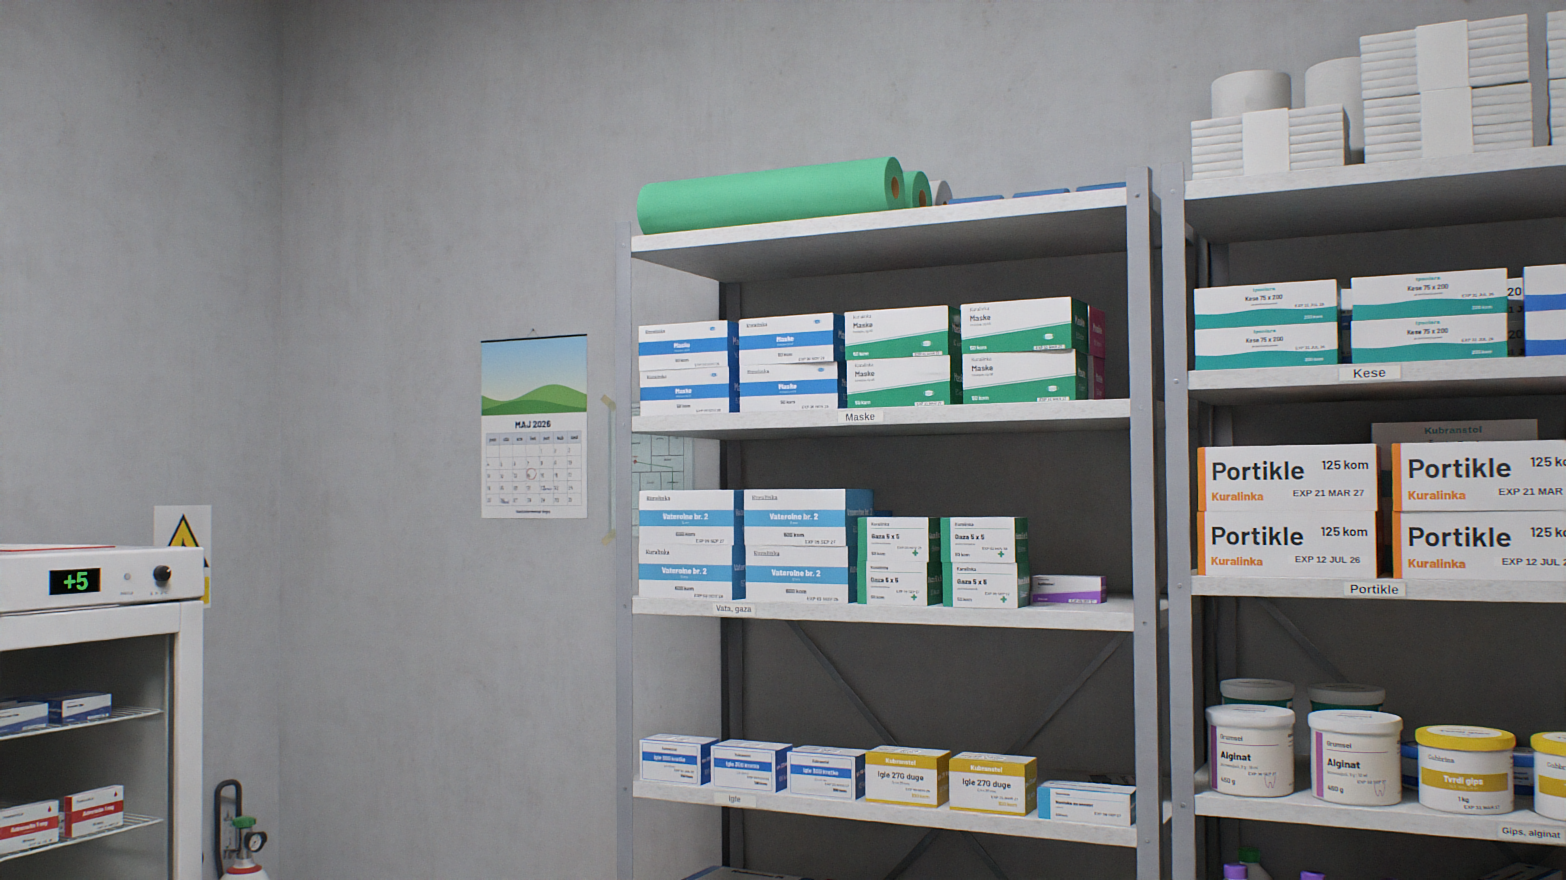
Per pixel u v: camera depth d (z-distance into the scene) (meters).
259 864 3.610
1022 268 2.843
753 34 3.129
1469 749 2.062
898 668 2.932
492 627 3.389
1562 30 2.040
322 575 3.630
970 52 2.906
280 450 3.708
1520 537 2.040
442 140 3.503
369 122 3.609
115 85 3.278
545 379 3.340
